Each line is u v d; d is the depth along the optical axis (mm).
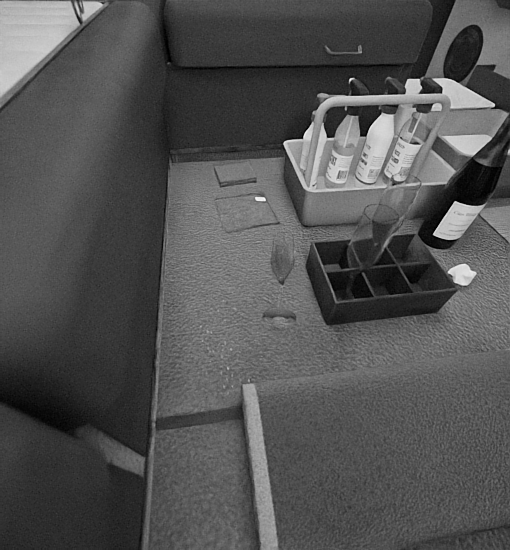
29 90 248
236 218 727
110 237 208
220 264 637
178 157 895
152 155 395
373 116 878
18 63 298
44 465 114
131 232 261
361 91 631
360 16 670
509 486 348
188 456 403
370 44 713
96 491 152
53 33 387
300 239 695
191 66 723
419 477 347
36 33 385
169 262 638
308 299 581
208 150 888
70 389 159
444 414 382
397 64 784
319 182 849
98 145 222
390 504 333
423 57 1267
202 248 668
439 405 388
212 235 697
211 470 393
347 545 320
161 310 544
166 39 733
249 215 734
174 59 689
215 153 902
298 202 720
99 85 273
